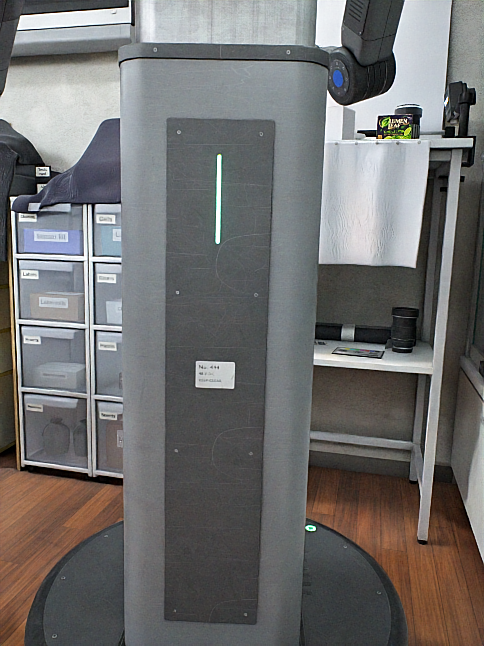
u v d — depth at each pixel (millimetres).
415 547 1483
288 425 650
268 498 665
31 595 1244
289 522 672
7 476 1840
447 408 1848
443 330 1399
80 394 1769
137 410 654
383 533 1549
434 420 1439
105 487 1780
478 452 1432
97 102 1978
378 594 876
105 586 877
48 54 1932
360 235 1387
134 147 605
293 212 608
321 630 792
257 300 623
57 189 1685
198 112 594
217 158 599
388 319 1850
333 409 1943
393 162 1343
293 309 627
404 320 1573
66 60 1981
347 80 1009
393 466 1922
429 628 1174
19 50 1934
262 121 591
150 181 608
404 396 1877
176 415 649
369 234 1375
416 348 1673
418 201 1340
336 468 1973
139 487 669
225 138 595
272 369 638
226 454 655
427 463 1461
